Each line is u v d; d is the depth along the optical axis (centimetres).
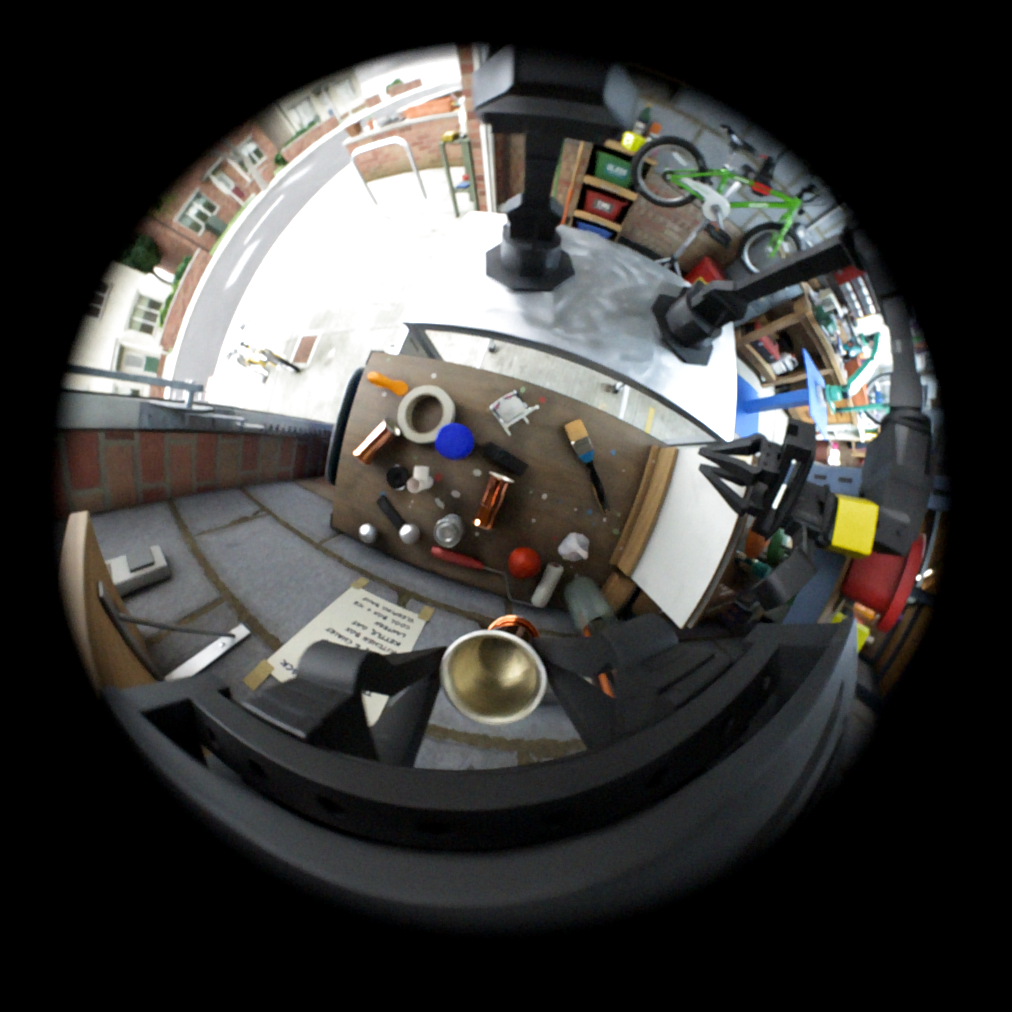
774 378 81.9
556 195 62.7
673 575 25.2
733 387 31.5
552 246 22.4
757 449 10.8
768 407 81.7
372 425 38.6
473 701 6.8
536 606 43.5
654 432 120.6
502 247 24.5
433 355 50.7
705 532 21.6
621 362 33.4
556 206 13.7
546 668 7.5
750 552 22.3
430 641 26.0
